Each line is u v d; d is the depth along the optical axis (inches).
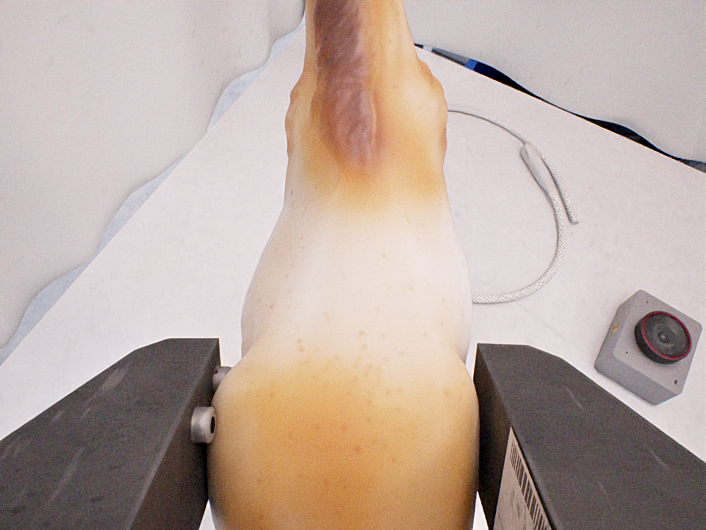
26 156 11.03
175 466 3.24
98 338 13.65
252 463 3.56
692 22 15.76
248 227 15.69
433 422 3.56
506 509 3.35
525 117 19.07
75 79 11.79
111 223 50.51
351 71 4.17
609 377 14.55
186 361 3.97
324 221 4.30
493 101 19.29
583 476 2.91
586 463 3.01
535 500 2.84
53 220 12.75
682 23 15.88
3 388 12.81
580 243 16.67
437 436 3.55
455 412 3.67
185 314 14.21
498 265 15.97
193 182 16.25
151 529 2.84
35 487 2.78
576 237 16.77
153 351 4.10
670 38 16.35
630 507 2.71
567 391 3.68
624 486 2.85
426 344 3.83
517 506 3.14
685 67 16.80
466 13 18.89
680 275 16.49
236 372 3.83
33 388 12.89
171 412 3.39
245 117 17.70
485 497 3.91
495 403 3.71
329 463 3.44
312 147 4.45
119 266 14.67
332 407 3.51
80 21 11.12
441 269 4.29
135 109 13.85
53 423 3.28
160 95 14.34
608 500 2.75
